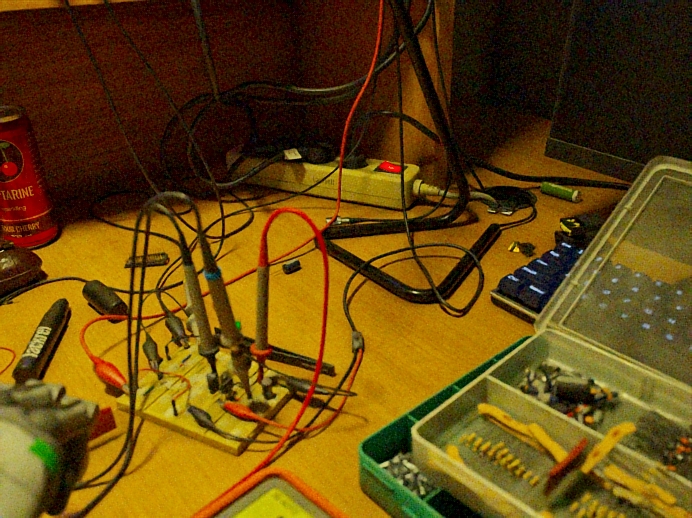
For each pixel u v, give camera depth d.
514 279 0.594
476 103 1.187
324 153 0.815
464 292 0.628
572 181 0.842
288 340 0.568
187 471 0.441
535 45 1.176
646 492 0.354
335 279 0.656
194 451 0.456
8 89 0.755
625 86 0.608
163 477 0.437
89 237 0.752
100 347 0.566
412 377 0.520
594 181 0.838
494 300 0.604
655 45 0.579
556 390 0.418
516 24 1.194
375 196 0.793
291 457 0.449
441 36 0.750
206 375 0.491
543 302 0.563
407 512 0.381
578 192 0.793
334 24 0.890
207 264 0.401
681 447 0.387
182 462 0.448
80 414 0.327
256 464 0.445
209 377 0.489
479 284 0.631
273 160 0.811
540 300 0.568
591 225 0.668
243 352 0.446
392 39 0.706
